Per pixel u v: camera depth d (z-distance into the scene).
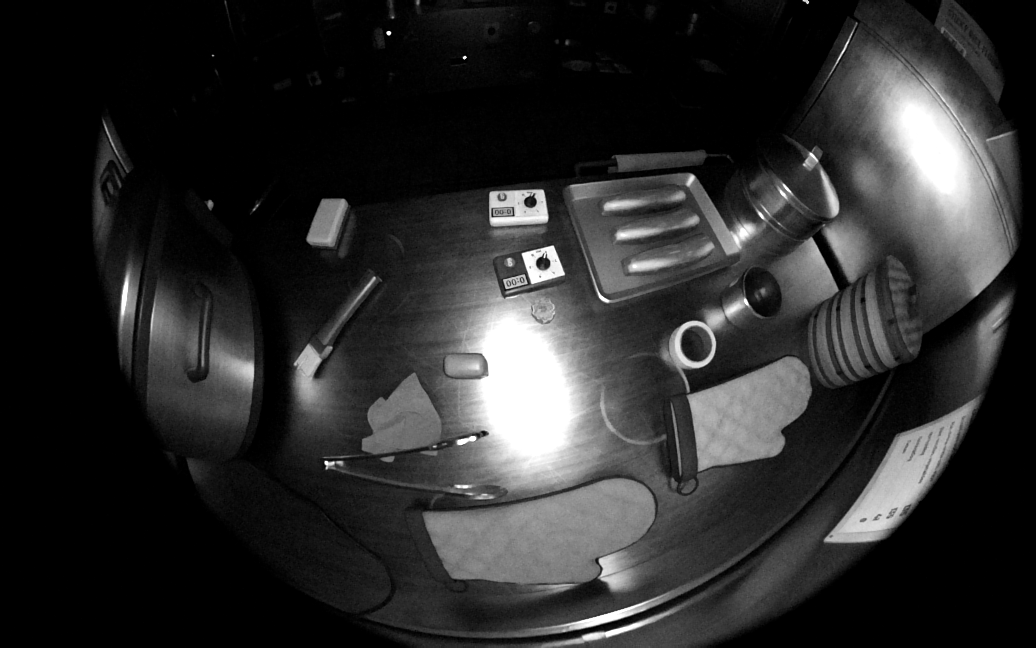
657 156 0.693
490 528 0.195
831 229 0.564
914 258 0.293
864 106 0.404
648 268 0.461
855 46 0.372
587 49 2.693
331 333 0.325
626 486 0.250
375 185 1.599
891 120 0.332
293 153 1.662
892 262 0.286
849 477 0.121
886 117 0.345
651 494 0.246
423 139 1.886
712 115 2.644
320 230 0.412
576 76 2.310
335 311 0.348
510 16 1.680
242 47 0.930
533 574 0.147
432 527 0.177
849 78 0.425
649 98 2.605
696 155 0.723
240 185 1.028
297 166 1.594
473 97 2.248
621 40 2.888
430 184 1.660
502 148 1.915
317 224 0.417
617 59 2.640
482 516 0.208
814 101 0.564
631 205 0.530
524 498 0.241
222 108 1.569
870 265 0.432
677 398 0.332
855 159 0.465
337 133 1.839
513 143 1.958
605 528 0.205
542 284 0.432
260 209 1.041
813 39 2.270
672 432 0.321
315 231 0.409
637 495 0.240
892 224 0.366
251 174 1.089
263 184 1.068
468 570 0.137
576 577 0.147
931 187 0.240
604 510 0.225
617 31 2.783
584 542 0.190
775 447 0.267
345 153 1.725
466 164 1.791
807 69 2.529
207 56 2.165
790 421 0.294
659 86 2.810
